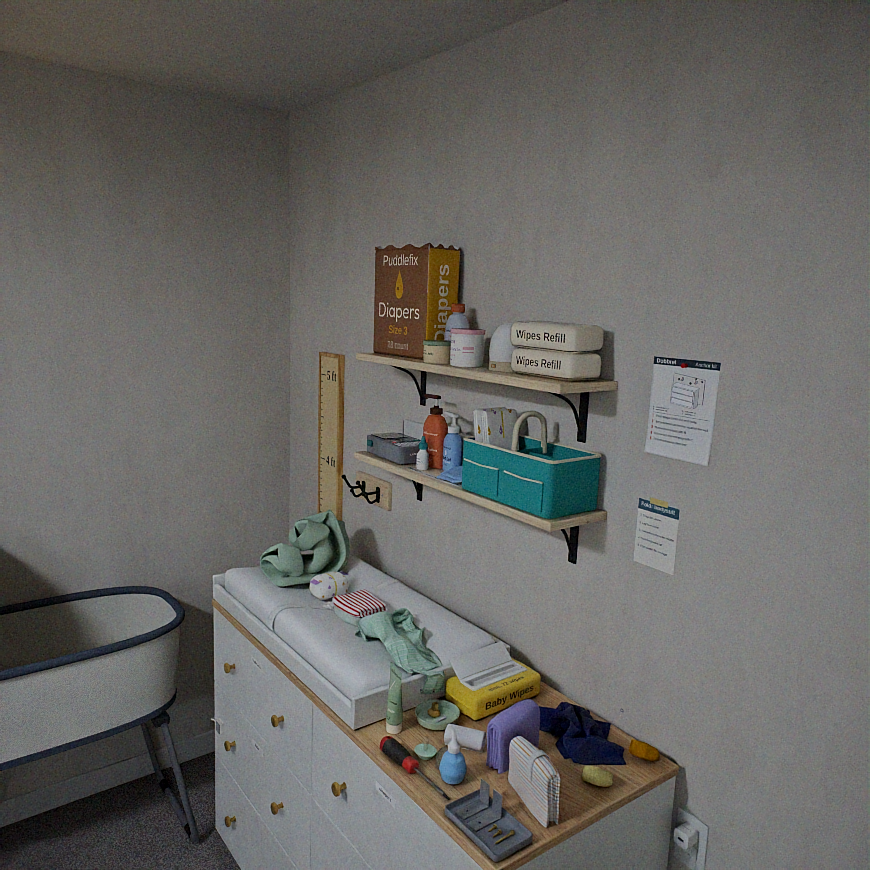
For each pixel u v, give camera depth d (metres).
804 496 1.278
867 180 1.162
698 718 1.488
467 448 1.735
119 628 2.551
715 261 1.376
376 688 1.607
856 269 1.184
